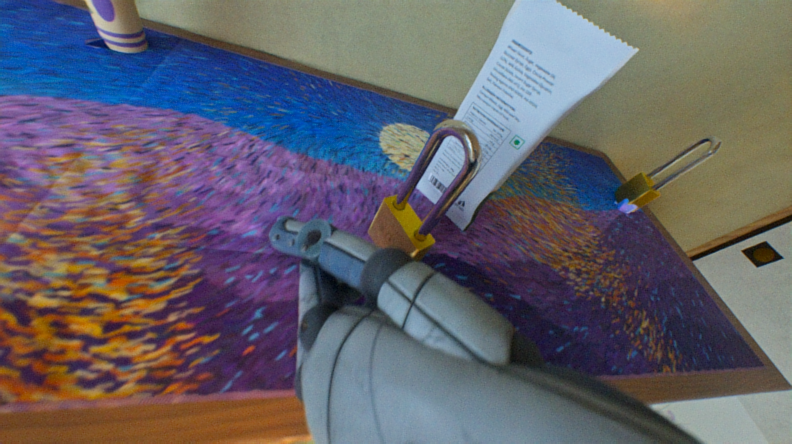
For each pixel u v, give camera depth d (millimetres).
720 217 835
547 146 497
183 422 146
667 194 720
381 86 432
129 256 181
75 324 154
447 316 75
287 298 198
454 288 84
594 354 259
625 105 493
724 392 286
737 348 335
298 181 264
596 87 168
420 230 200
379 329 78
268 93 327
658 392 258
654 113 512
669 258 407
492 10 362
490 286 265
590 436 53
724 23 396
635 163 616
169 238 196
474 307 78
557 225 362
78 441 131
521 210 355
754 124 551
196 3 333
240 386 161
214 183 233
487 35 385
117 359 151
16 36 255
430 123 409
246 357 170
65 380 140
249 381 164
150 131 242
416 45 388
